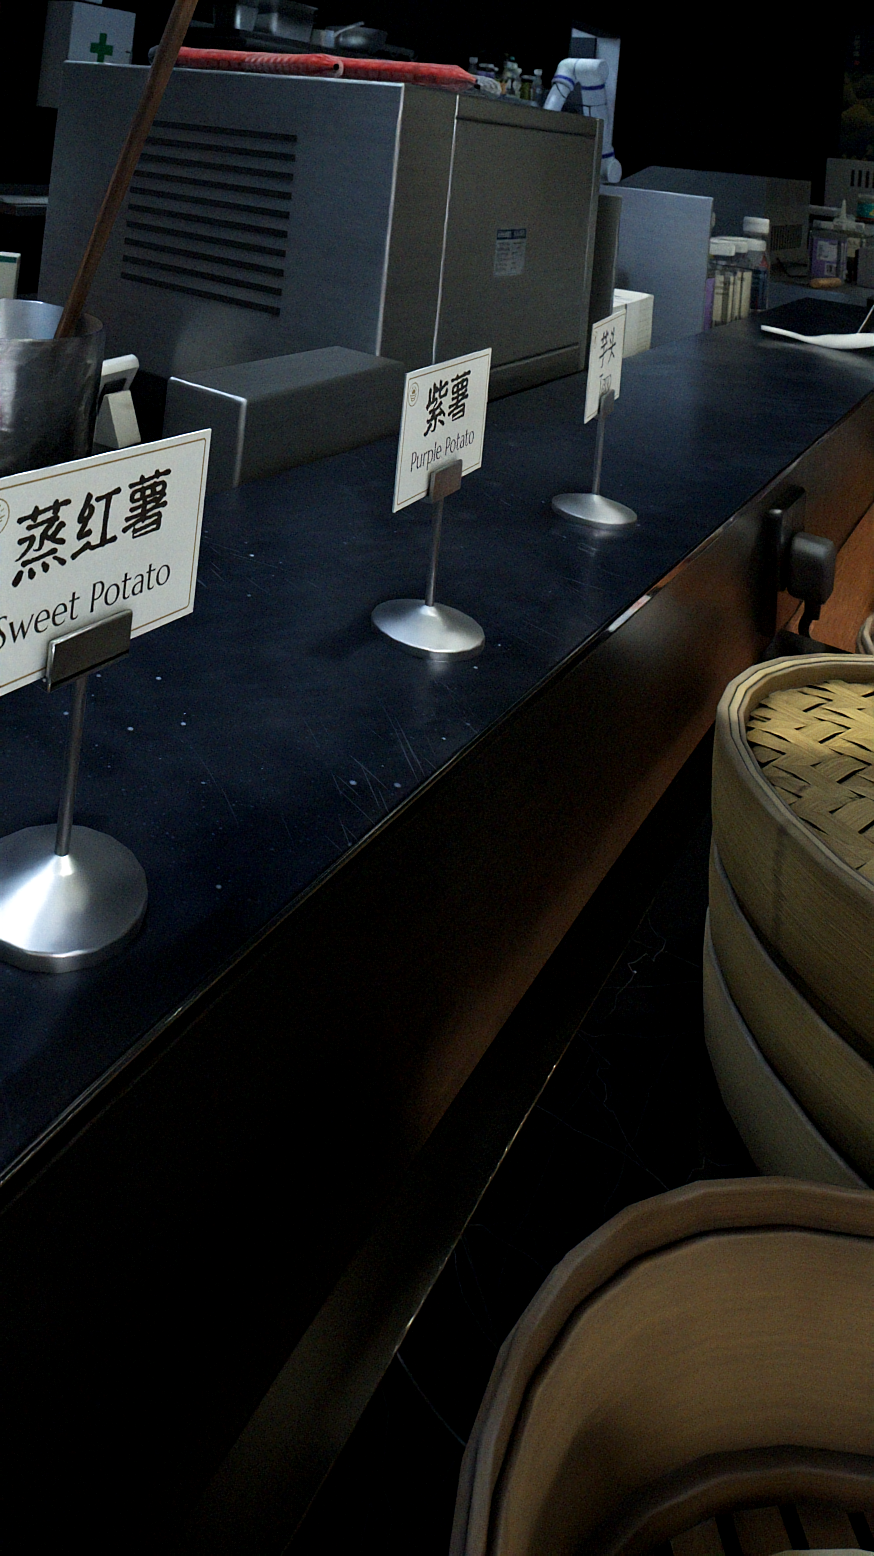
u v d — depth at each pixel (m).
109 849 0.300
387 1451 0.246
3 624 0.270
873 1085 0.282
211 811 0.330
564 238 1.129
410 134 0.862
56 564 0.283
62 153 1.075
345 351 0.822
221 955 0.275
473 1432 0.198
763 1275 0.240
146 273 0.991
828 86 7.401
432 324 0.906
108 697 0.388
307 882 0.305
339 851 0.319
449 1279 0.281
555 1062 0.346
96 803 0.329
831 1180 0.289
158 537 0.313
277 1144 0.292
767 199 2.888
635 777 0.530
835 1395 0.240
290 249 0.898
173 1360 0.260
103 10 3.713
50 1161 0.226
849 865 0.299
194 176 0.969
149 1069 0.249
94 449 0.888
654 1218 0.235
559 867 0.452
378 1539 0.232
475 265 0.965
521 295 1.048
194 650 0.428
